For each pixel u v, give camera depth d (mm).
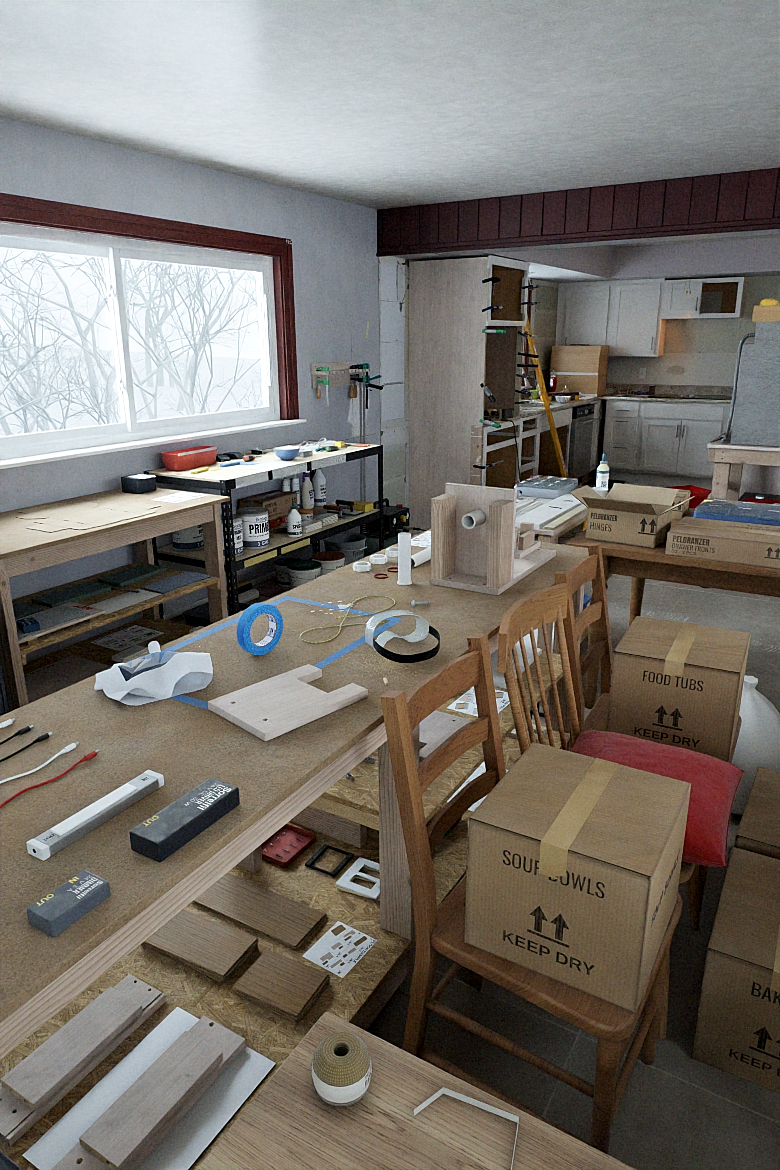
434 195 4933
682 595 4913
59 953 937
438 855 2198
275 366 4860
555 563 2530
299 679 1650
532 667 2688
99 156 3522
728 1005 1684
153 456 4056
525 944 1421
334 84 2762
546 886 1361
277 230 4607
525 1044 1804
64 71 2604
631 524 3111
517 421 6489
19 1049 1607
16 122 3173
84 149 3452
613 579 5246
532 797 1472
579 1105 1660
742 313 8039
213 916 1973
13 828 1178
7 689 2911
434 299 5883
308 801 1413
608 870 1288
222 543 3712
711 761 1893
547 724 2043
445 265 5768
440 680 1587
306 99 2932
